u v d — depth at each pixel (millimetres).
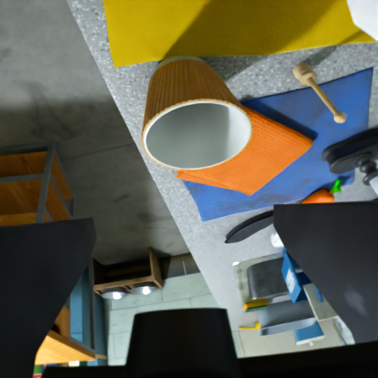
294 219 103
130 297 2720
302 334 1643
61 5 1005
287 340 1853
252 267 1358
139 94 373
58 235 93
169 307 2610
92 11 280
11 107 1325
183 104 261
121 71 342
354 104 432
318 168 555
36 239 82
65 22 1059
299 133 456
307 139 466
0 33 1046
